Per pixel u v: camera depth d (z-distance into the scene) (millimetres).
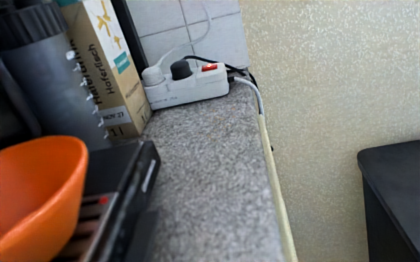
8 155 232
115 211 214
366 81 574
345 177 700
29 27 275
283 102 608
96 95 394
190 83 462
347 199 736
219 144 354
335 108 607
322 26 524
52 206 154
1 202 224
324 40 537
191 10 519
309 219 780
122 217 211
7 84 232
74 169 217
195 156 344
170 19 529
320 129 634
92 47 359
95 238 195
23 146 234
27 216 228
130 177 247
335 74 569
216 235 238
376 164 569
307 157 675
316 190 725
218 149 345
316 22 521
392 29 522
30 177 233
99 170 270
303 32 531
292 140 655
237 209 257
